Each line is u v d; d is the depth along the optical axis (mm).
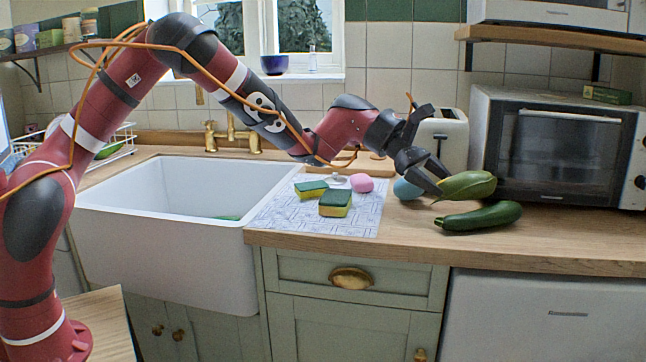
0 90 1556
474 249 701
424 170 941
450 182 788
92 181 1112
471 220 751
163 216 889
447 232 769
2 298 535
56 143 704
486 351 759
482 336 749
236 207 1366
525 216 827
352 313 862
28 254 539
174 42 626
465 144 910
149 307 1048
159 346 1102
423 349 850
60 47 1291
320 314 885
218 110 1442
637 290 632
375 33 1213
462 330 755
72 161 718
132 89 760
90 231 966
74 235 991
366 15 1202
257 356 1003
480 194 763
